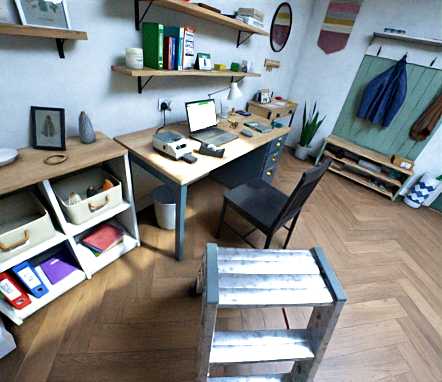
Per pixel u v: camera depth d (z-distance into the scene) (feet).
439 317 4.416
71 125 3.463
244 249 2.283
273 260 2.219
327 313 1.992
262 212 4.374
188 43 4.095
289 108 8.779
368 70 8.279
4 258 2.624
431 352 3.759
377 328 4.051
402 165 8.116
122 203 4.038
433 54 6.834
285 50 8.375
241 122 6.255
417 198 8.285
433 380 3.361
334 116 9.898
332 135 10.200
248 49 6.417
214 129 5.214
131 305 3.766
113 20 3.195
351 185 9.262
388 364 3.511
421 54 7.032
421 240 6.723
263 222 4.124
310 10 8.461
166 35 3.870
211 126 5.173
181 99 5.255
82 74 3.229
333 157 9.593
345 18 8.011
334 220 6.915
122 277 4.187
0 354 2.725
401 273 5.381
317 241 5.970
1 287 2.729
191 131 4.637
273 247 5.547
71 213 3.194
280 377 2.479
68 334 3.187
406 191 9.121
